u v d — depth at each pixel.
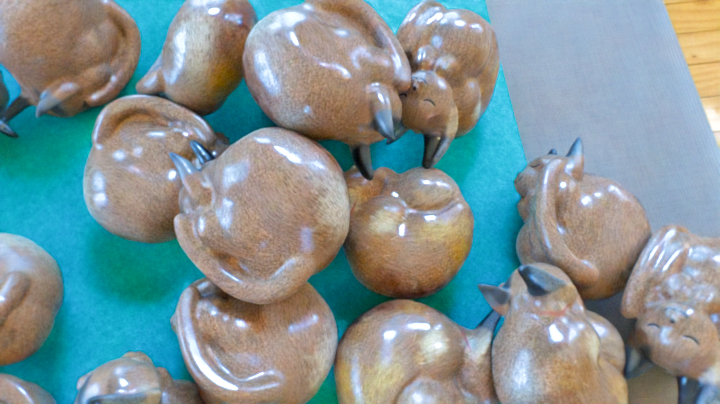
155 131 0.274
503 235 0.304
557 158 0.269
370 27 0.260
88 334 0.284
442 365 0.236
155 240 0.274
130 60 0.322
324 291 0.292
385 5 0.357
